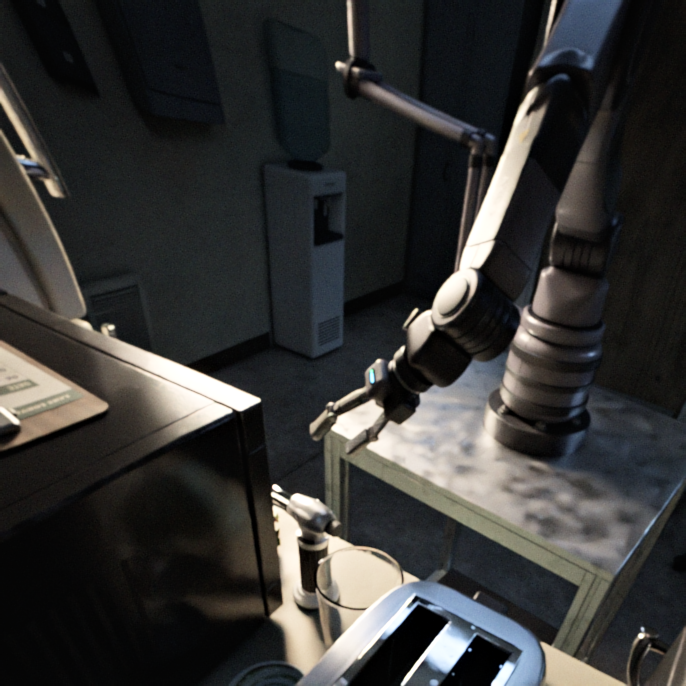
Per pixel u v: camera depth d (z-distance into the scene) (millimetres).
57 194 796
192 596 509
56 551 361
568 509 889
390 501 2362
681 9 2015
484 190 928
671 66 2055
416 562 2097
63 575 374
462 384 1185
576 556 807
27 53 1987
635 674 490
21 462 377
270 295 3184
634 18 463
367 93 917
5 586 339
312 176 2624
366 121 3210
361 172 3351
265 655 628
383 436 997
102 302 2266
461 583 1682
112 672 459
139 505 408
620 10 451
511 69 3222
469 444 1007
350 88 928
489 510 866
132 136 2214
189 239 2560
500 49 3216
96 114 2119
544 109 440
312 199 2690
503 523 861
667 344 2505
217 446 452
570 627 890
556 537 833
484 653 443
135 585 439
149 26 2121
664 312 2433
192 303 2743
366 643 417
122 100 2171
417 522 2276
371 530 2209
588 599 845
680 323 2423
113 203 2223
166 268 2526
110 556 405
